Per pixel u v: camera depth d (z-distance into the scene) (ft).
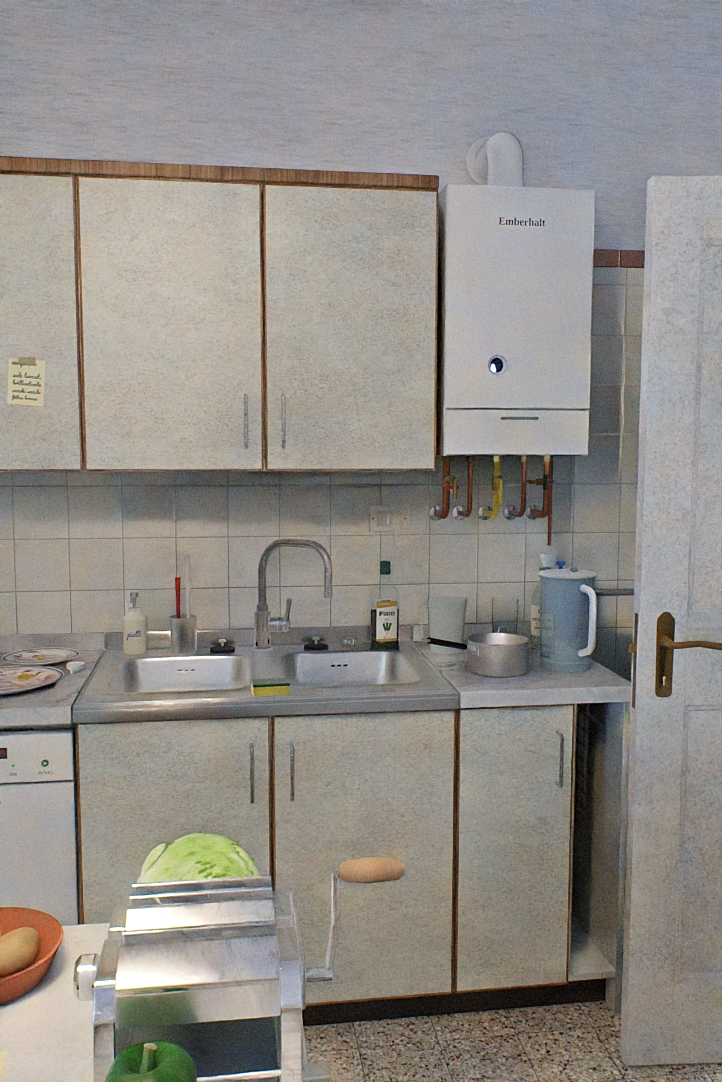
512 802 7.702
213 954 3.004
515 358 8.260
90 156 8.583
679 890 7.271
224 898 3.379
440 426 8.403
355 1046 7.651
